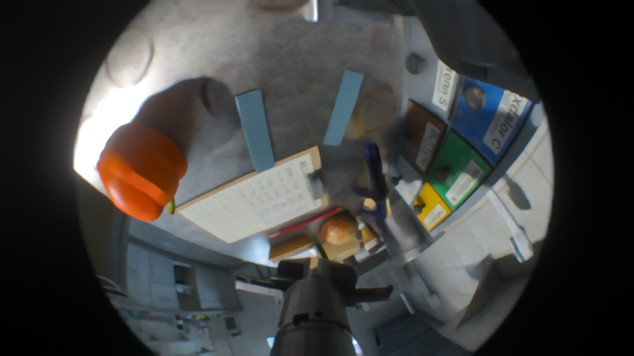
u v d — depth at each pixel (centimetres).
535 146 13.4
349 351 6.0
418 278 114.8
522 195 19.7
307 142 21.0
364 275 131.0
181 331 124.9
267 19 9.4
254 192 23.1
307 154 22.0
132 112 8.8
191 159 15.6
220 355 145.5
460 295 55.6
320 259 21.2
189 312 128.3
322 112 18.6
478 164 13.1
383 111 22.1
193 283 175.9
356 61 15.1
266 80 13.5
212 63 10.3
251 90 13.6
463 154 15.0
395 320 167.0
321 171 25.8
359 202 41.5
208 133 14.6
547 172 11.0
